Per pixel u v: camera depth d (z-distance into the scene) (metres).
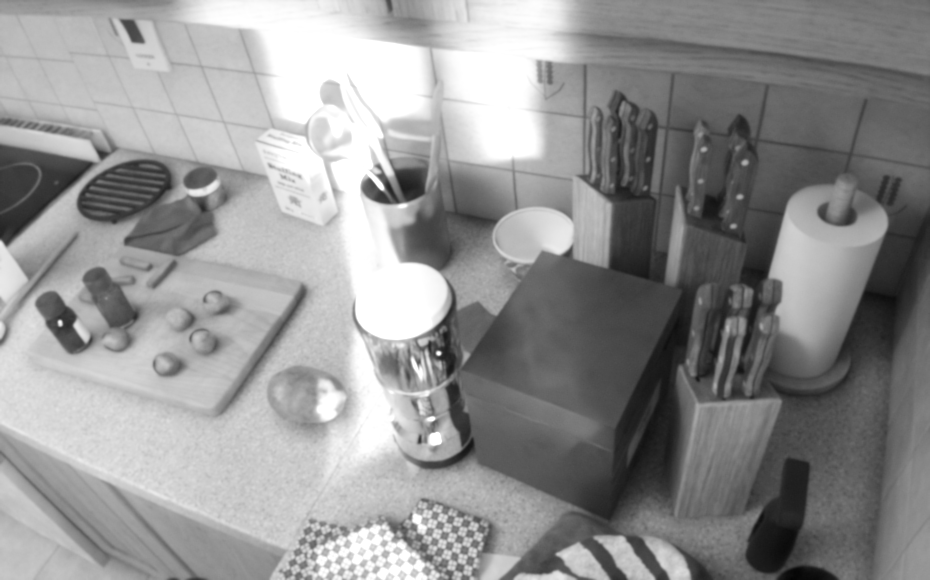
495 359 0.763
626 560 0.743
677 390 0.748
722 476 0.752
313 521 0.865
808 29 0.495
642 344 0.755
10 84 1.502
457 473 0.889
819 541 0.779
